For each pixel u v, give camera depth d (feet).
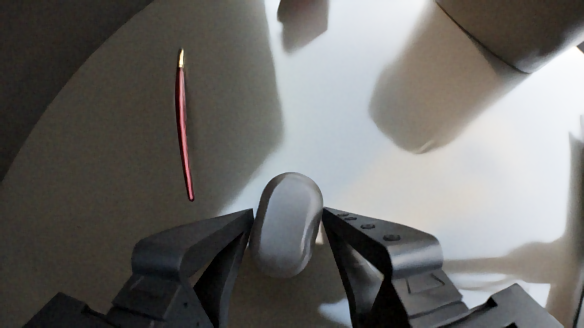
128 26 0.716
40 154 0.518
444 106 0.505
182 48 0.593
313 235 0.337
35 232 0.417
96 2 0.640
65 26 0.579
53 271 0.378
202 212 0.439
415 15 0.645
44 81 0.637
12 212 0.440
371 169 0.457
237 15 0.643
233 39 0.596
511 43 0.489
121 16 0.830
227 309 0.243
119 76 0.593
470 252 0.386
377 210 0.430
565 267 0.326
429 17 0.647
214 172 0.465
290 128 0.490
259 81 0.535
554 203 0.396
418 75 0.537
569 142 0.463
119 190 0.458
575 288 0.297
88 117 0.547
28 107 0.614
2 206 0.449
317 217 0.345
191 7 0.698
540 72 0.587
